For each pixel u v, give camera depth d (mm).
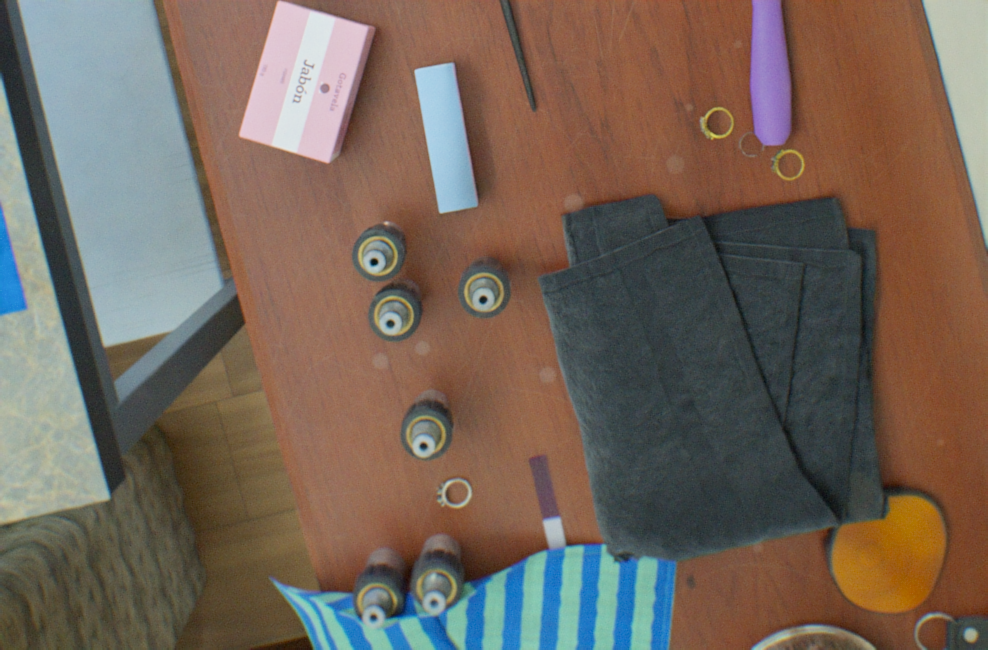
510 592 622
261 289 632
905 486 623
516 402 628
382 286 631
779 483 596
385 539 625
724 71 636
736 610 622
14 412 685
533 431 627
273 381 631
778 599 623
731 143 634
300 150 601
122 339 1154
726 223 619
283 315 631
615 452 590
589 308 601
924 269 630
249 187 634
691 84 635
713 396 596
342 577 624
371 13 638
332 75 602
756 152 634
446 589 577
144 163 1161
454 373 629
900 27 636
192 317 1020
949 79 638
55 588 987
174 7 640
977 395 627
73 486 683
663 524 584
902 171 633
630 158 634
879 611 611
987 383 627
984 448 626
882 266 630
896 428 626
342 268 632
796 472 599
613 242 607
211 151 636
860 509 593
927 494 625
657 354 596
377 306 590
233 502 1373
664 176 633
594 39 637
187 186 1160
